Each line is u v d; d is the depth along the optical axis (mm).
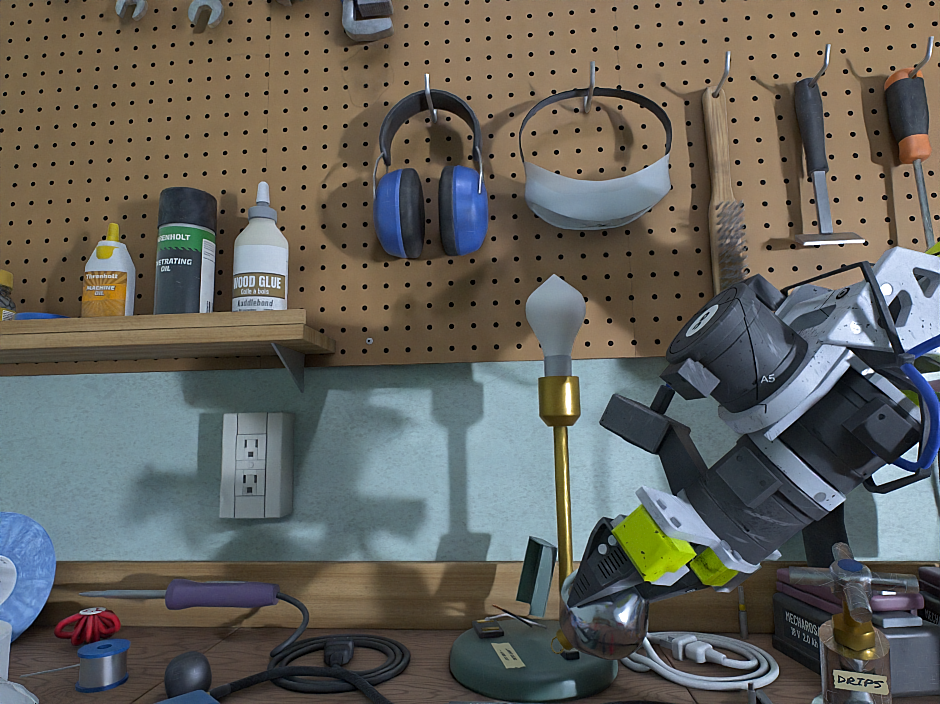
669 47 699
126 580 678
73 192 746
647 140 686
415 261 692
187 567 673
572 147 693
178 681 465
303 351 666
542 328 566
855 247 647
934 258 296
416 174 647
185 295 636
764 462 313
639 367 673
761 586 615
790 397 291
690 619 617
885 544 624
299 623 653
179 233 643
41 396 736
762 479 304
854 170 659
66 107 764
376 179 710
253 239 638
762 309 305
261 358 693
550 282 575
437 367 695
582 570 345
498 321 673
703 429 657
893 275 293
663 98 691
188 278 640
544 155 695
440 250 691
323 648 586
